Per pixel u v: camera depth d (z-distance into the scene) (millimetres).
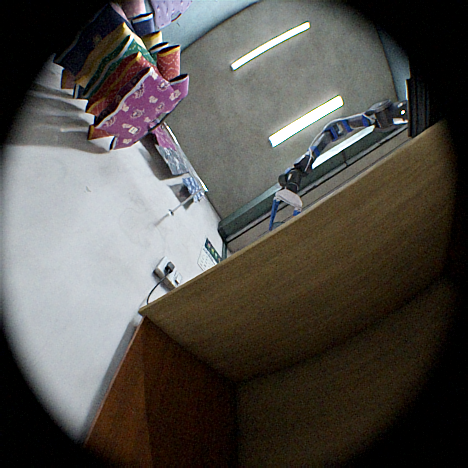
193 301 369
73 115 452
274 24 1202
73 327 246
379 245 307
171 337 439
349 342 457
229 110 1637
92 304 310
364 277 346
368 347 403
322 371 443
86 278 324
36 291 207
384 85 1362
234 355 477
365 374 353
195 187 1372
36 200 261
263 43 1306
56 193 319
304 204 1570
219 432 366
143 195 736
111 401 209
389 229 290
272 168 1907
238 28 1238
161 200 888
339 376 398
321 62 1352
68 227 326
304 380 456
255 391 517
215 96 1571
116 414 201
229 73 1462
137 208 650
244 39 1293
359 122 445
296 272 334
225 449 339
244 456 346
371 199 264
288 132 1689
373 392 304
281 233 296
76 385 196
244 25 1221
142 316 402
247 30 1246
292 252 313
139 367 300
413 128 243
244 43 1313
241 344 447
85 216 390
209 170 1924
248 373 541
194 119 1675
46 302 217
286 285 348
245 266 326
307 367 485
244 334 425
